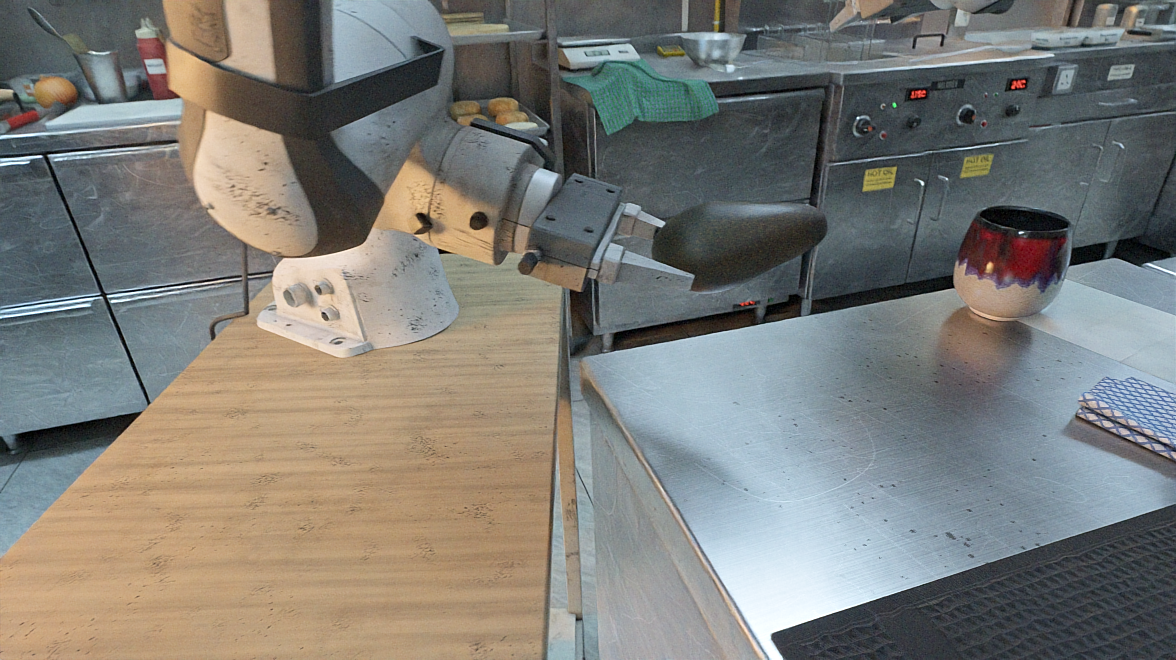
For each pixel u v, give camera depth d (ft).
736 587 1.184
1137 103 7.980
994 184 7.669
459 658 1.241
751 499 1.376
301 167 1.021
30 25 6.551
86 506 1.635
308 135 0.956
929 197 7.471
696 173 6.651
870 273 7.717
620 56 7.162
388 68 1.077
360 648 1.266
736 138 6.609
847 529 1.296
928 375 1.760
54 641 1.301
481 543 1.488
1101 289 2.171
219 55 0.888
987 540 1.260
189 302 5.952
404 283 2.244
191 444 1.840
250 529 1.549
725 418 1.623
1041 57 7.039
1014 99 7.219
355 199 1.105
